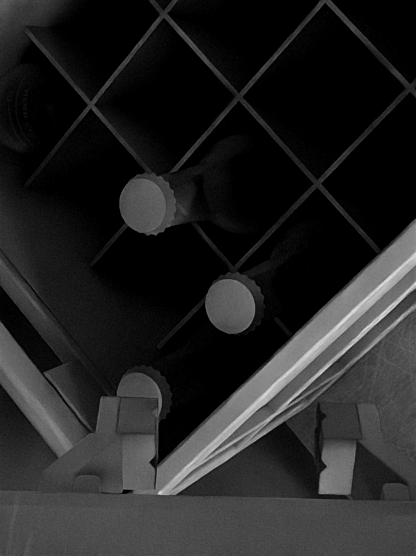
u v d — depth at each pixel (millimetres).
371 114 753
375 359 793
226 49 704
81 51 756
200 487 769
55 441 600
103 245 761
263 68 655
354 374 803
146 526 235
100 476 272
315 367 653
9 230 700
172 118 777
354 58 752
